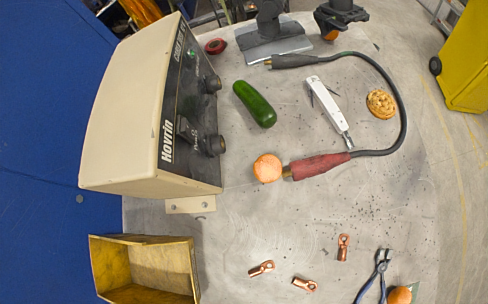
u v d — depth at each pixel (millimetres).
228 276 308
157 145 174
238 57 452
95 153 192
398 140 287
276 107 382
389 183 281
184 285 316
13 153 156
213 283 310
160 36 230
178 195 326
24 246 140
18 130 169
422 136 989
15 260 104
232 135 389
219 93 430
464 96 683
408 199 260
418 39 1182
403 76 1147
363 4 1494
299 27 408
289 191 329
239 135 385
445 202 798
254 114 339
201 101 314
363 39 379
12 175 150
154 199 394
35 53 180
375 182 290
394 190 274
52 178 257
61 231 250
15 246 117
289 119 367
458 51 595
